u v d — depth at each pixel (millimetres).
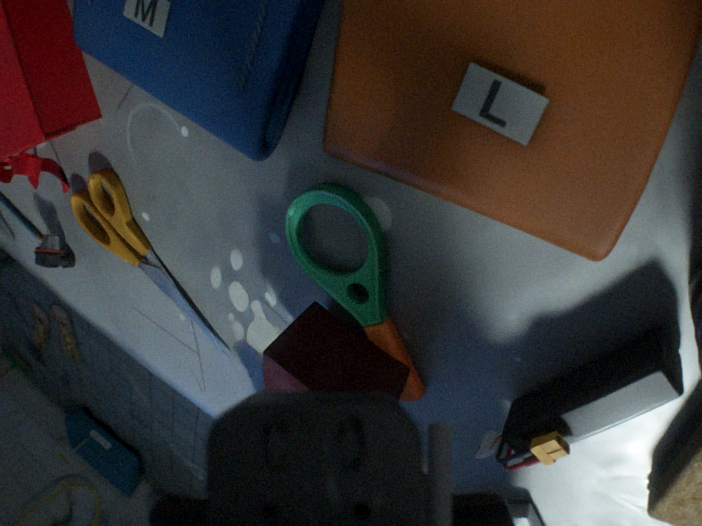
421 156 231
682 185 205
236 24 246
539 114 197
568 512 325
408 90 219
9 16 289
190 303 412
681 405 250
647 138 183
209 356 434
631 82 176
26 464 2878
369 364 300
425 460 366
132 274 435
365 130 238
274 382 315
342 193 285
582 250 219
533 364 285
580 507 318
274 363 297
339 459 103
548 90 194
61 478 2901
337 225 306
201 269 385
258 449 103
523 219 224
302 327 312
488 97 204
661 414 259
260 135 274
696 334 197
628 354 239
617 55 174
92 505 2842
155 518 168
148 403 2490
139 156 362
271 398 115
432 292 296
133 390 2507
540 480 323
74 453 3067
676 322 233
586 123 193
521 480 331
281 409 104
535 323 273
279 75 253
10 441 2952
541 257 254
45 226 479
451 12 197
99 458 3057
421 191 270
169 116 330
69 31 332
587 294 251
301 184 305
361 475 102
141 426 2678
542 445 252
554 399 263
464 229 268
